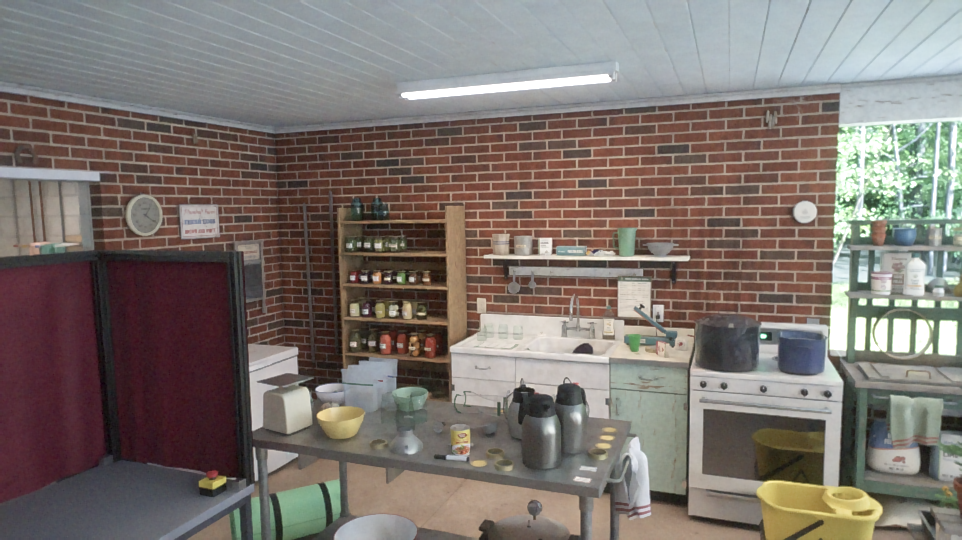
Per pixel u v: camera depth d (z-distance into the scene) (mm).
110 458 2709
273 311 5445
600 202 4475
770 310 4148
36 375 2459
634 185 4378
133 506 2315
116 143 4021
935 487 3463
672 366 3807
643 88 3919
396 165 5023
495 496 4110
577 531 3649
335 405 2894
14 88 3425
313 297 5443
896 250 3845
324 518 3589
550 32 2626
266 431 2762
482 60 3099
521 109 4571
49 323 2505
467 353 4296
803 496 3229
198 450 2610
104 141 3944
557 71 3254
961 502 2096
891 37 2801
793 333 3671
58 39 2596
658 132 4286
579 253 4423
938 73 3618
